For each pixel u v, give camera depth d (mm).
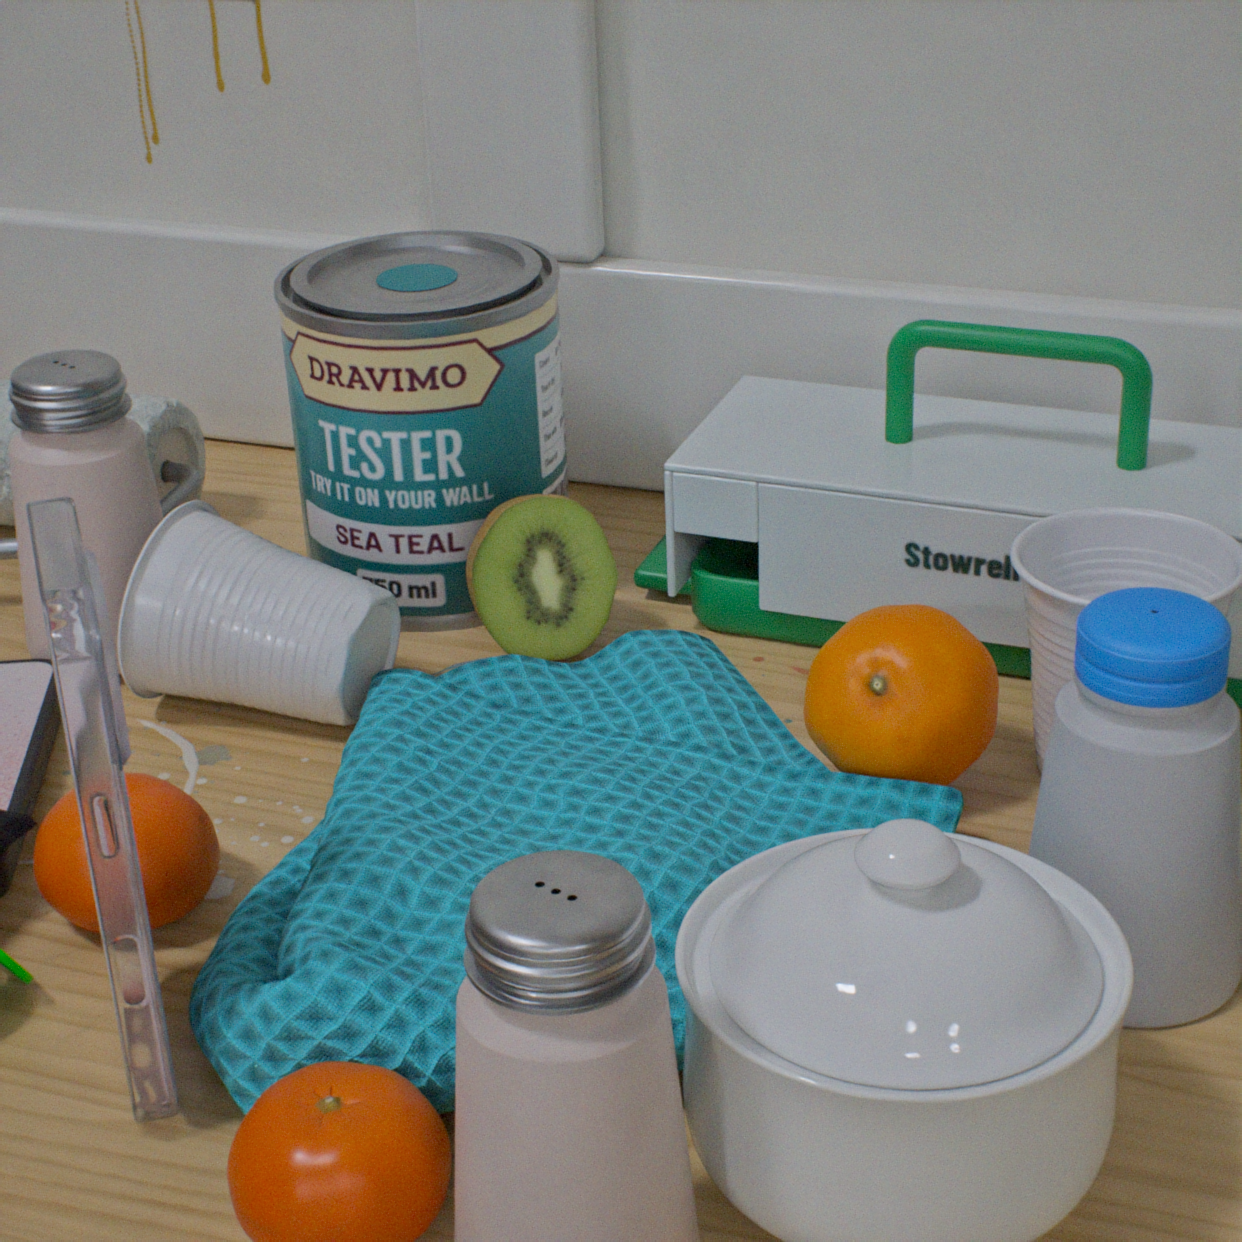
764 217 841
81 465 739
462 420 765
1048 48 774
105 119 925
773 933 501
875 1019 479
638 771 676
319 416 777
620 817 646
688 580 803
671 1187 482
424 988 550
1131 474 736
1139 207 788
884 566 745
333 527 796
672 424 878
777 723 726
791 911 503
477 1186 479
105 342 959
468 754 681
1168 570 694
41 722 726
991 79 786
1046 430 771
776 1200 495
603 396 883
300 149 898
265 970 582
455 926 576
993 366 819
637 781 667
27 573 764
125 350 957
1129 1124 553
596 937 449
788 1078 475
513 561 759
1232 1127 551
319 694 717
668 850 626
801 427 782
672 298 853
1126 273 801
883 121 807
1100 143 783
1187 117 768
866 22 793
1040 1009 485
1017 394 821
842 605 758
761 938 502
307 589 720
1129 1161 541
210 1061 565
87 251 940
